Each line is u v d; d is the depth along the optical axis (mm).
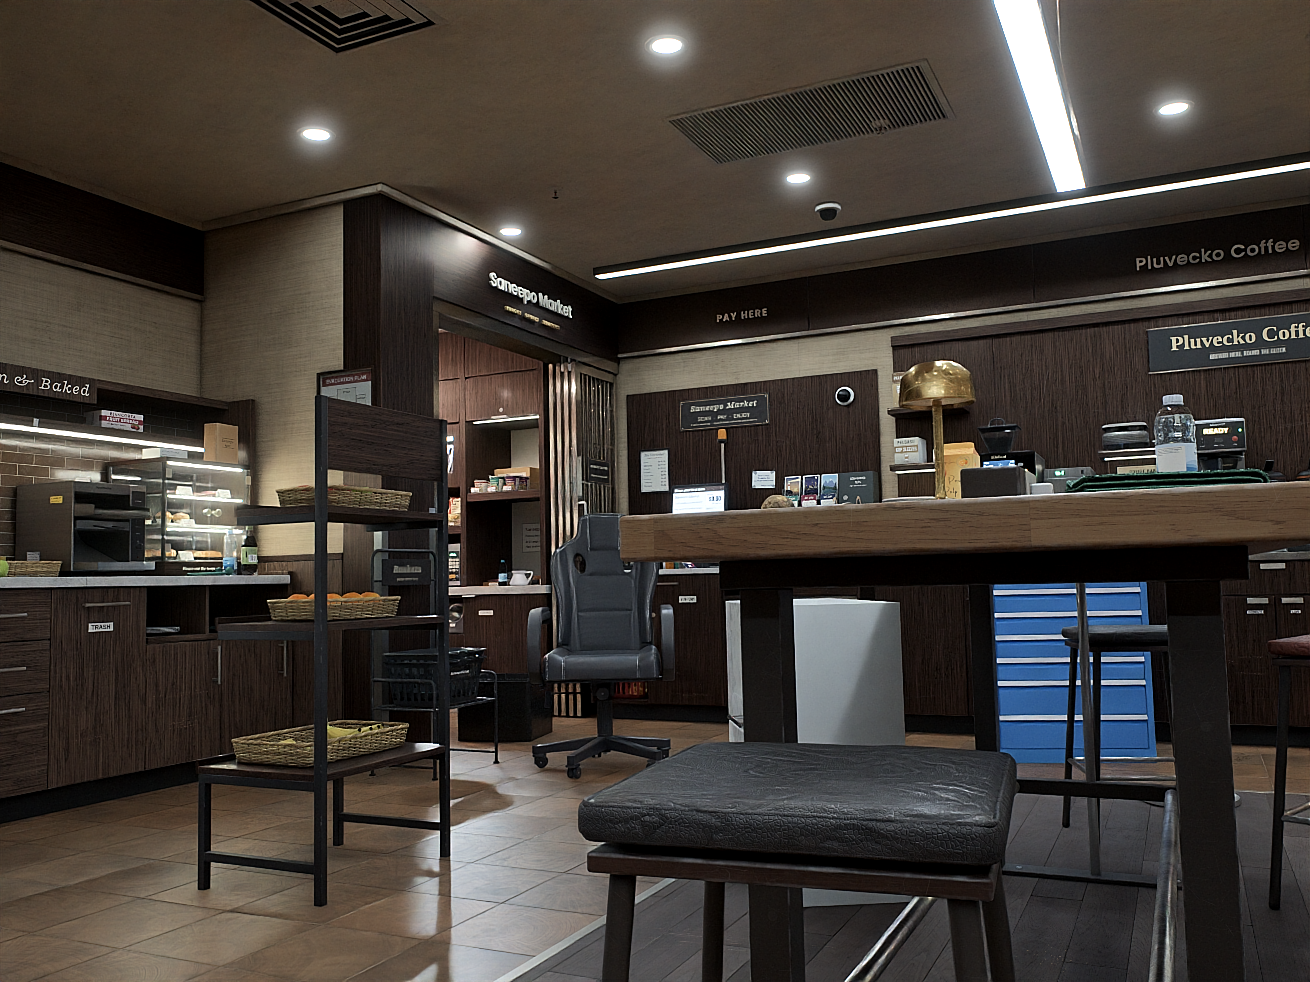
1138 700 4778
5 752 4000
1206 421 5419
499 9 3680
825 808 868
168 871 3293
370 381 5195
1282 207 5756
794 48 3998
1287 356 5689
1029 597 4872
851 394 6681
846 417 6714
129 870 3315
